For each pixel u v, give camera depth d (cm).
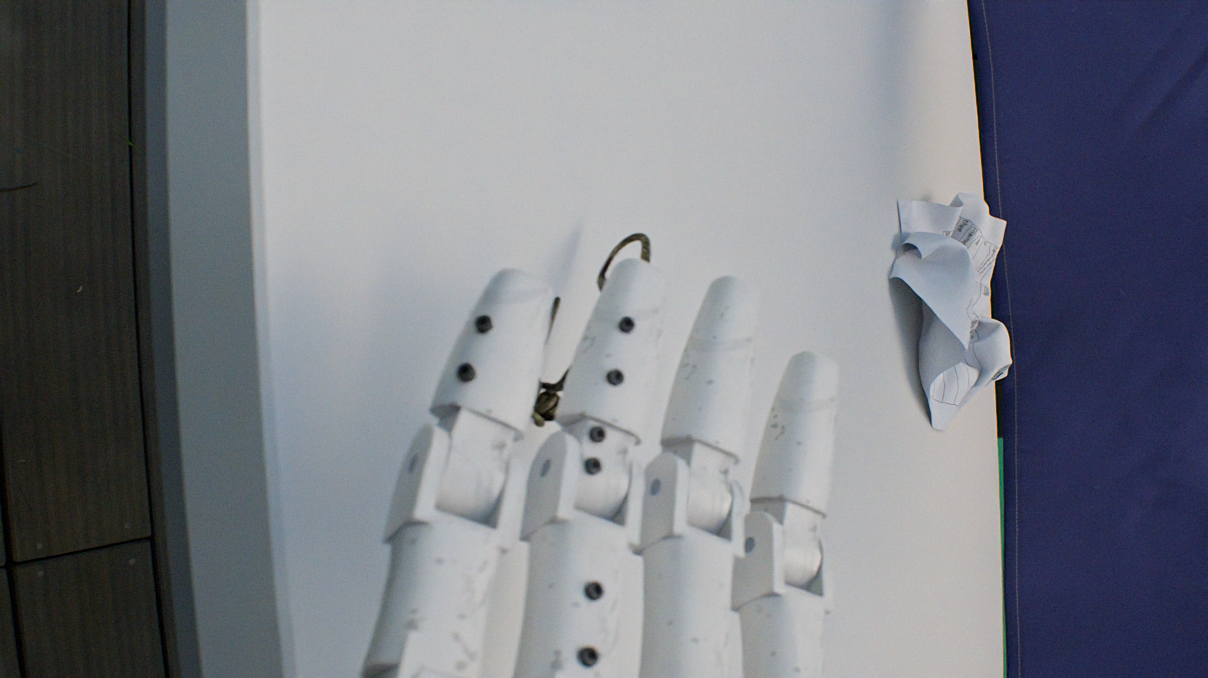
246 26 13.3
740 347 14.6
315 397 14.0
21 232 75.7
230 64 13.6
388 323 15.3
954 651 45.6
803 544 14.2
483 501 11.2
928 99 45.9
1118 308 53.1
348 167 14.7
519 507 17.9
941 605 43.7
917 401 41.2
